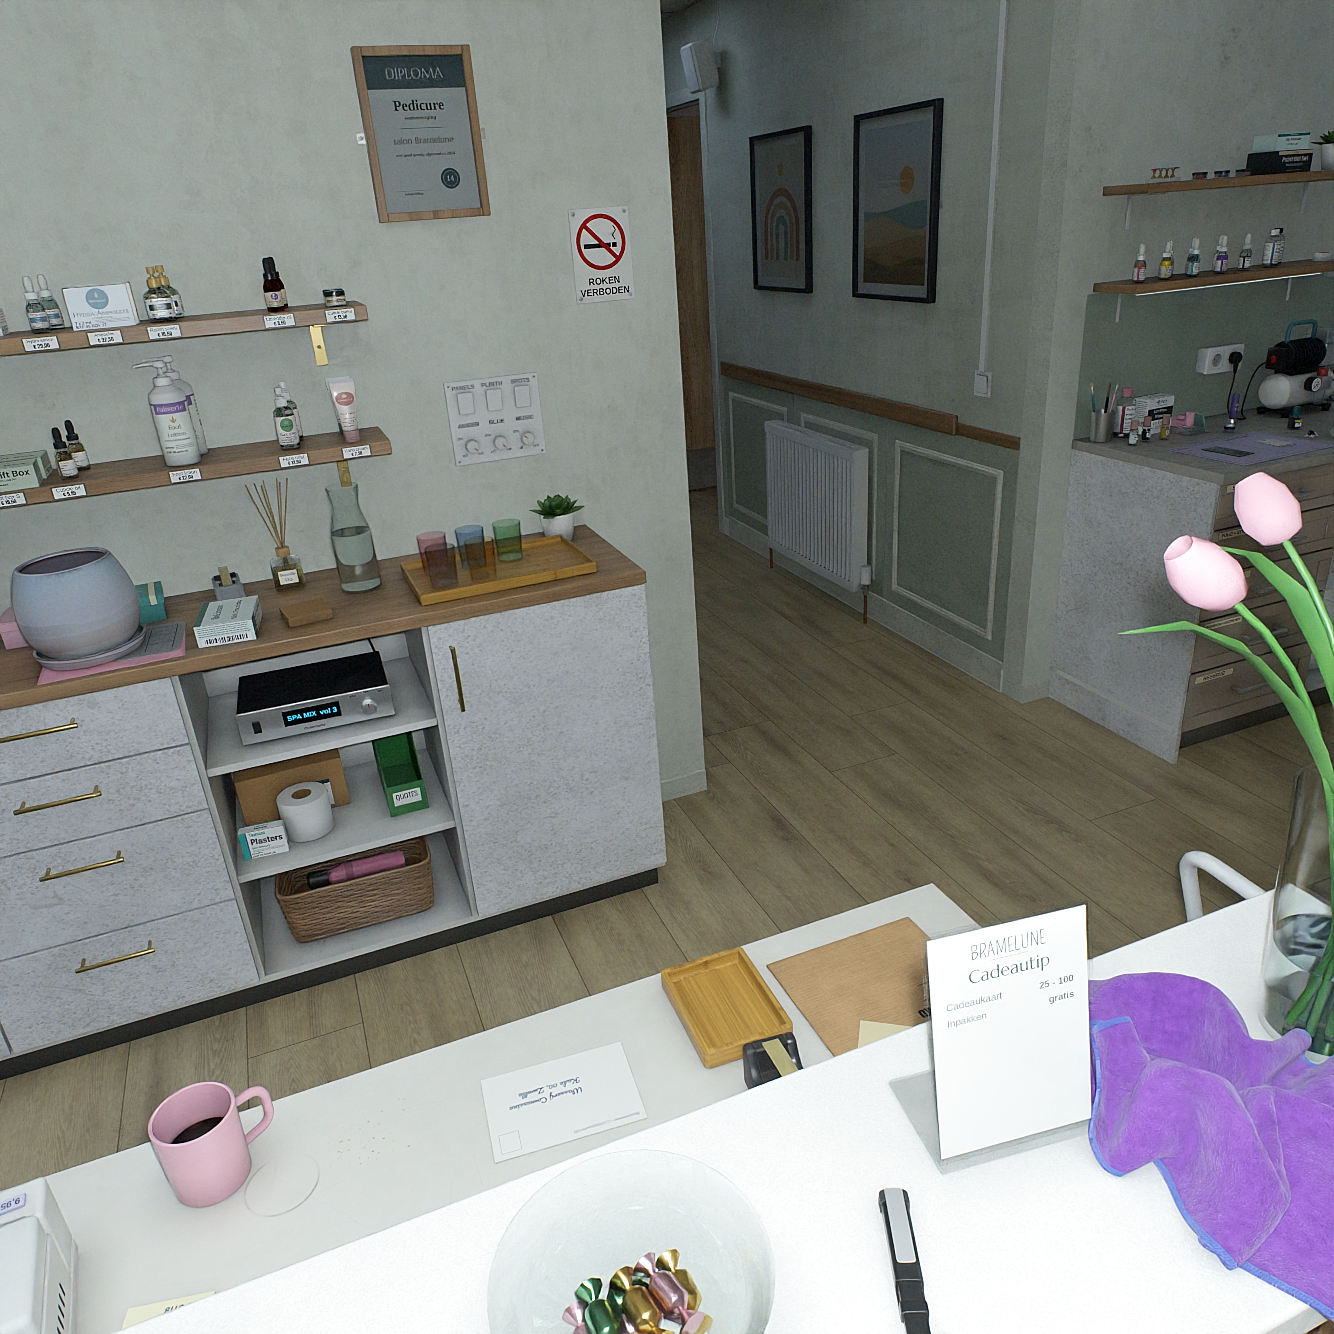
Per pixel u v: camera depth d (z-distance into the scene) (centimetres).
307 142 212.1
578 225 238.2
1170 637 297.9
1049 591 337.1
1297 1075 66.8
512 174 229.2
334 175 216.1
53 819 199.2
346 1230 97.0
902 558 399.4
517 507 257.7
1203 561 55.5
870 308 384.4
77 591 189.4
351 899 240.1
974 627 364.0
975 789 301.9
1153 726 311.4
